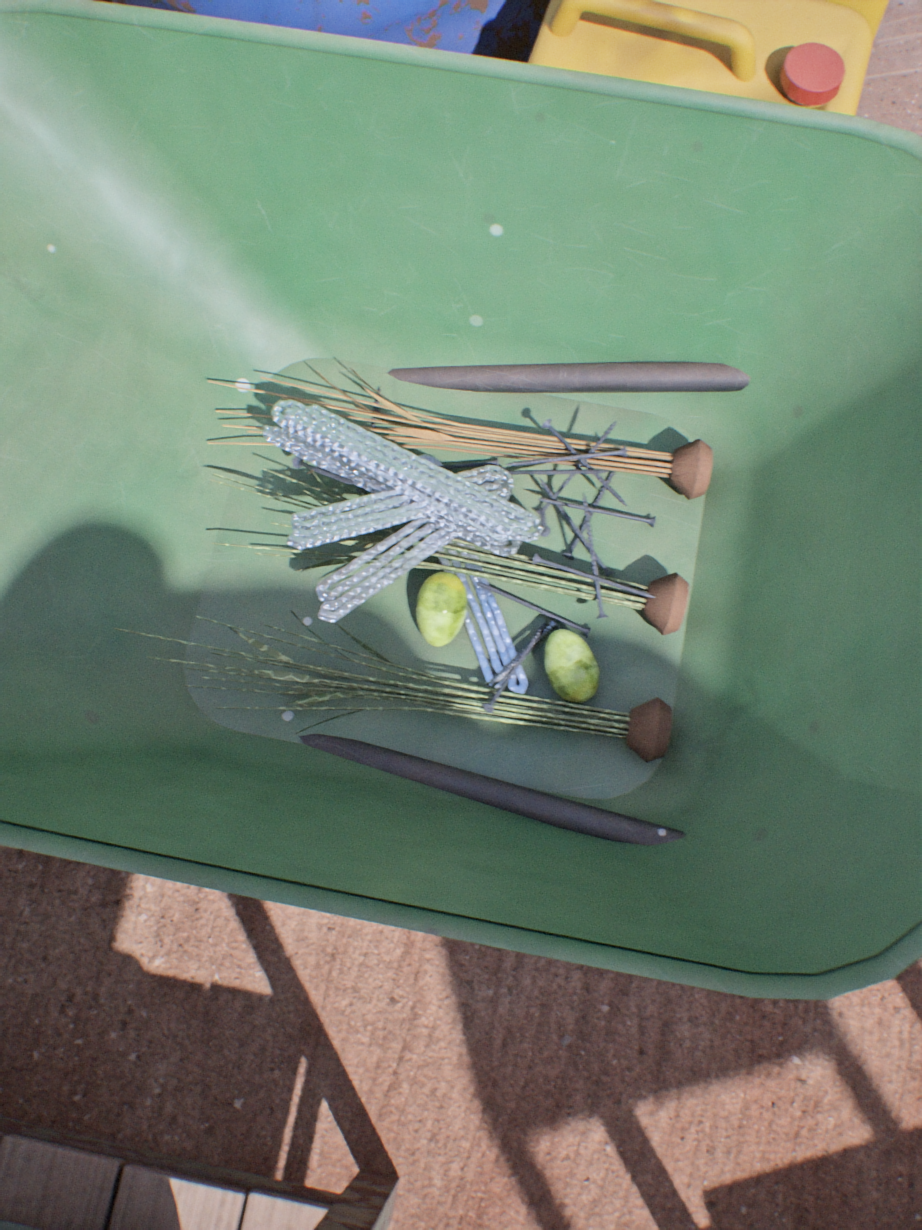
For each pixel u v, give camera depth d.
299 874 0.719
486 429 1.011
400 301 1.032
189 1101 1.203
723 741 0.939
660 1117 1.198
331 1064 1.213
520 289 1.002
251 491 0.978
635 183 0.913
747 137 0.870
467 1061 1.215
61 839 0.713
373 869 0.751
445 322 1.040
